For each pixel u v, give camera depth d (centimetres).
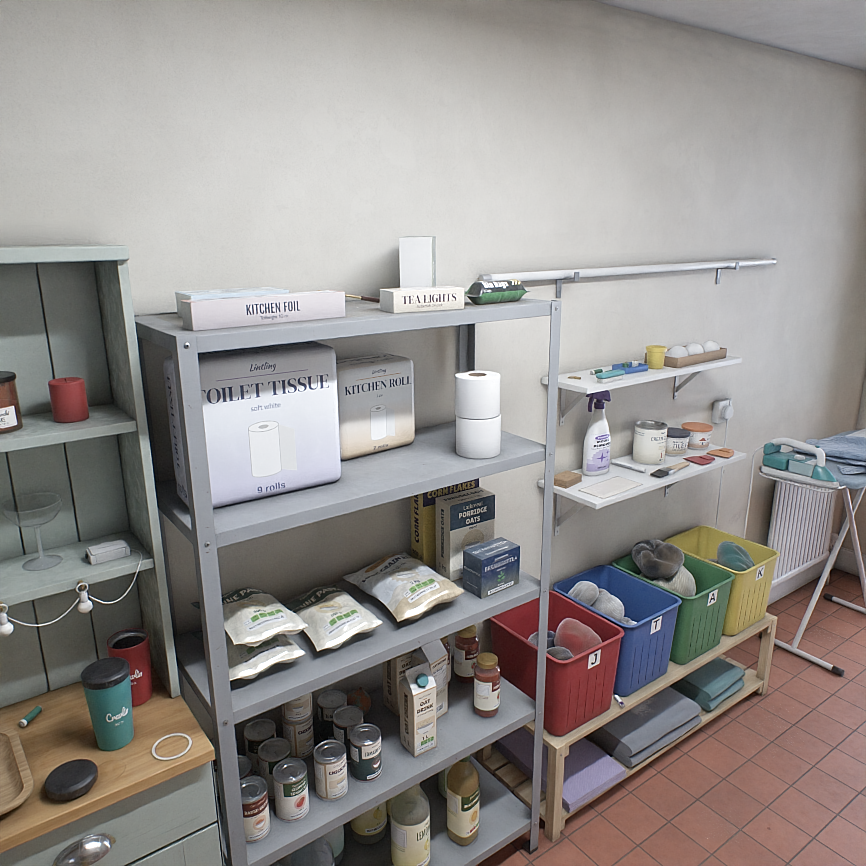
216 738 140.3
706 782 237.9
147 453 134.1
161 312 149.4
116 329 132.5
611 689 219.1
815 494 334.8
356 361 169.4
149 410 151.2
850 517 298.7
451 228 188.4
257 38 148.7
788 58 260.5
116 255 122.0
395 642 162.5
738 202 261.8
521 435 221.3
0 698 145.0
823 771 242.4
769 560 260.5
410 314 145.7
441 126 179.7
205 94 145.1
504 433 190.1
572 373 226.5
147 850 132.7
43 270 132.9
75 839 123.9
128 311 126.6
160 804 132.2
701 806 228.1
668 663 239.6
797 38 242.1
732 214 261.2
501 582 184.3
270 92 152.7
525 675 215.3
